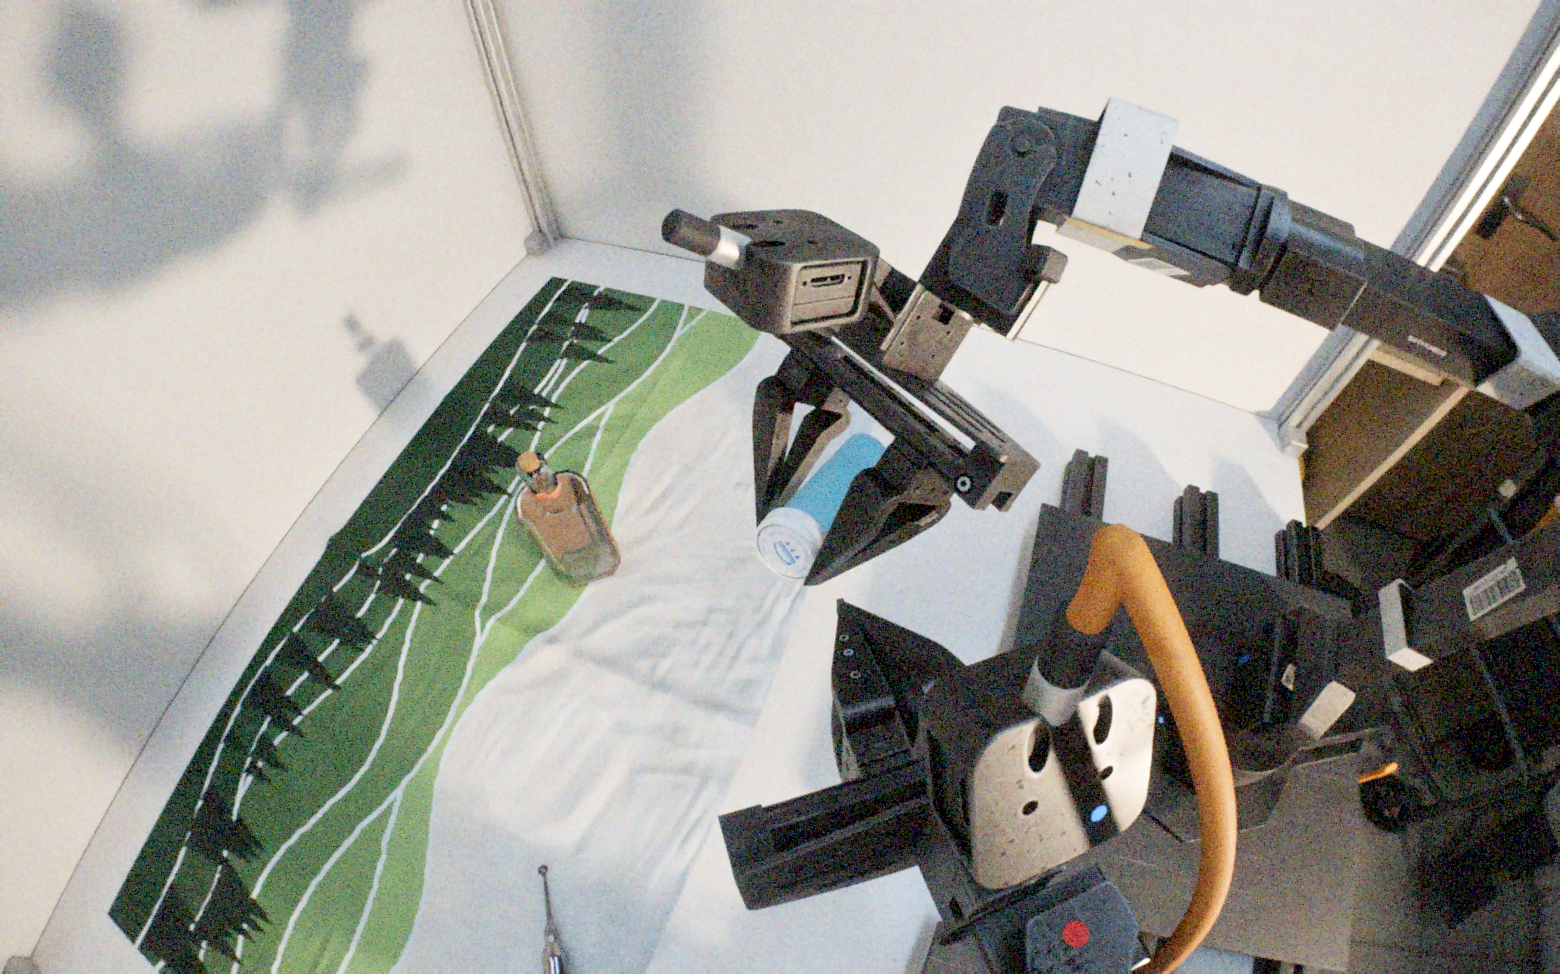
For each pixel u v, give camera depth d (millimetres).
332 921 458
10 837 377
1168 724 465
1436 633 274
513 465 746
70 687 445
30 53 280
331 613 636
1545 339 168
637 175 862
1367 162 479
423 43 647
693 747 563
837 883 209
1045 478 723
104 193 383
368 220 680
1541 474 772
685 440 761
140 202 418
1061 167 222
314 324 656
